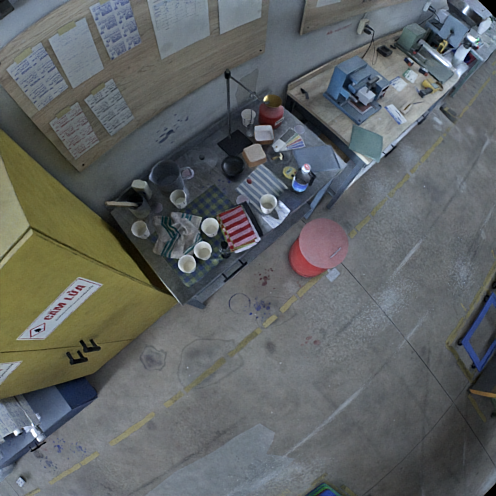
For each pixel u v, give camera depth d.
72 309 0.841
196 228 1.348
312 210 2.089
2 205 0.474
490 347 1.912
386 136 1.561
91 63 0.677
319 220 1.831
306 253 1.781
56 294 0.697
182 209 1.390
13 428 0.960
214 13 0.804
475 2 1.268
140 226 1.345
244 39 1.022
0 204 0.475
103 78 0.760
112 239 1.246
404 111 1.597
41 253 0.527
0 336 0.598
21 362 0.811
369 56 1.737
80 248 0.693
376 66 1.712
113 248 1.120
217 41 0.945
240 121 1.507
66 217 0.758
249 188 1.413
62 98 0.705
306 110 1.642
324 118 1.578
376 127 1.574
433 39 2.109
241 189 1.412
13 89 0.544
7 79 0.504
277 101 1.356
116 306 1.139
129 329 1.608
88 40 0.599
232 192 1.411
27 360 0.842
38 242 0.495
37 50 0.506
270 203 1.388
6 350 0.672
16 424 0.990
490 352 1.901
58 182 0.951
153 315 1.769
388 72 1.702
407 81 1.691
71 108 0.760
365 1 1.175
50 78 0.613
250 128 1.246
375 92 1.512
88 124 0.871
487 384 1.737
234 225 1.349
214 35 0.906
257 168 1.438
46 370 1.073
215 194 1.407
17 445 1.373
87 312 0.956
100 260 0.802
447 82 1.725
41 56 0.531
